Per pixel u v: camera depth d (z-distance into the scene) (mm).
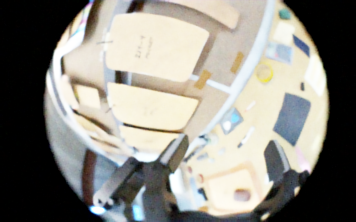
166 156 52
